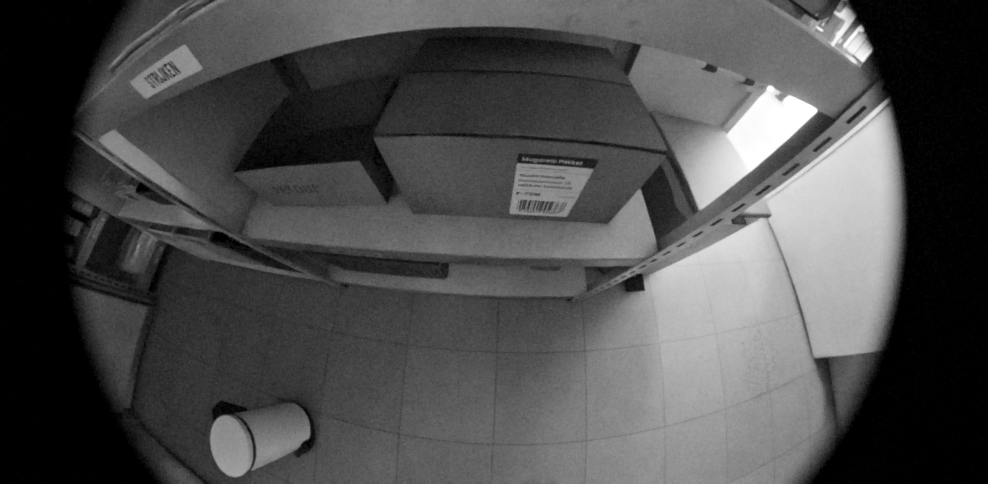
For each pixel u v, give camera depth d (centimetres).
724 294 75.2
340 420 58.5
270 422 43.5
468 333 74.1
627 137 24.6
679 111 56.1
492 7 8.6
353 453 53.4
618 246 38.6
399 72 53.7
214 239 52.4
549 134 24.5
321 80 53.8
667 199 46.9
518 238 39.7
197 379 57.2
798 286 69.4
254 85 40.7
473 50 34.9
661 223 49.0
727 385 57.9
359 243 39.5
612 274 55.5
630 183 30.0
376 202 42.4
